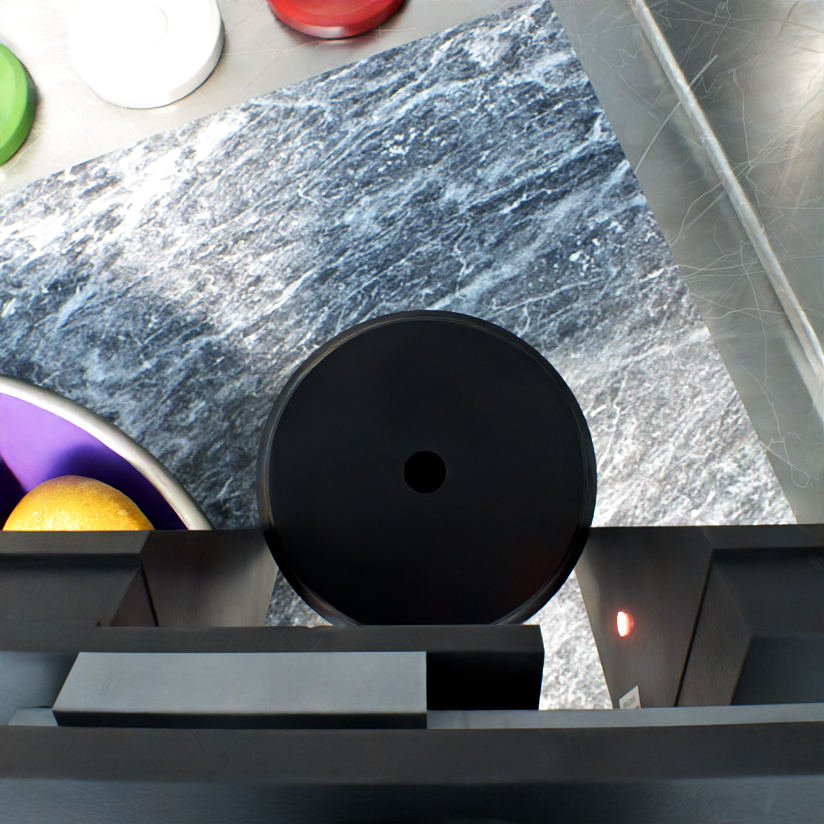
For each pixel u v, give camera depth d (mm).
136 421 294
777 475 282
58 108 321
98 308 303
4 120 310
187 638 85
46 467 241
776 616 91
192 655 83
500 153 308
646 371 290
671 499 281
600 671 271
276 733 74
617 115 311
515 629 86
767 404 287
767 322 293
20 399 223
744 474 282
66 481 208
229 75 321
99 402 296
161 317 301
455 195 306
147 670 81
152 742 73
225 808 72
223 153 313
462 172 307
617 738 73
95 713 77
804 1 307
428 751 72
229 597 147
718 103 300
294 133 313
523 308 296
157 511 223
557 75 314
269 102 316
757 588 96
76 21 317
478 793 70
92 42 316
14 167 317
